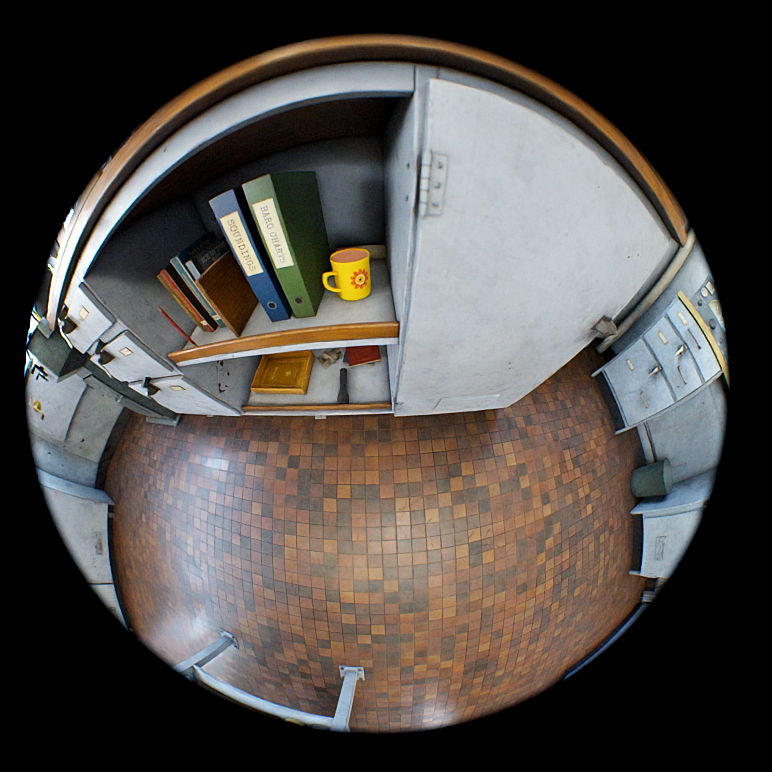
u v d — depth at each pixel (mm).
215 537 483
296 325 374
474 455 669
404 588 427
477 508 563
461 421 745
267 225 200
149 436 699
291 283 305
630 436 564
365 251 349
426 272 195
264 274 278
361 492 623
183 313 363
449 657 212
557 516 480
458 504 579
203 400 512
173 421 750
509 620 271
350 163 296
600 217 74
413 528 548
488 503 567
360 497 613
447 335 296
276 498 603
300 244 269
